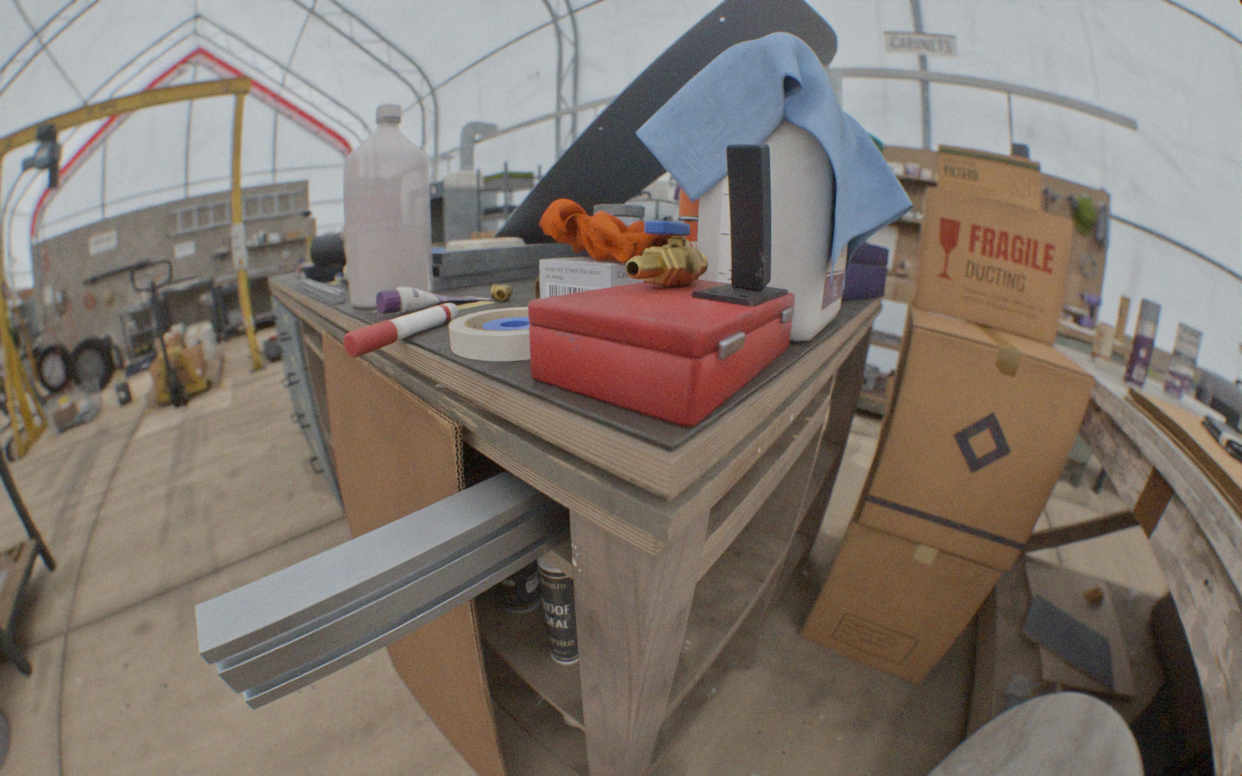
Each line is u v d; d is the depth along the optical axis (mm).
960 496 622
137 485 1212
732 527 366
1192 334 293
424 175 509
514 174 4180
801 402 330
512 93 4808
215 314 4373
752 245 252
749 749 669
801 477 699
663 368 186
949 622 663
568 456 229
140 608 647
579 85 4073
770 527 769
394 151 448
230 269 4398
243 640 130
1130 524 543
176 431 1806
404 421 352
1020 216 590
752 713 761
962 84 1622
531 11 3833
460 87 5466
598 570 262
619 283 356
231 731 479
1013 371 511
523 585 565
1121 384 431
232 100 5846
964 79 1589
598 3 3394
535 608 599
